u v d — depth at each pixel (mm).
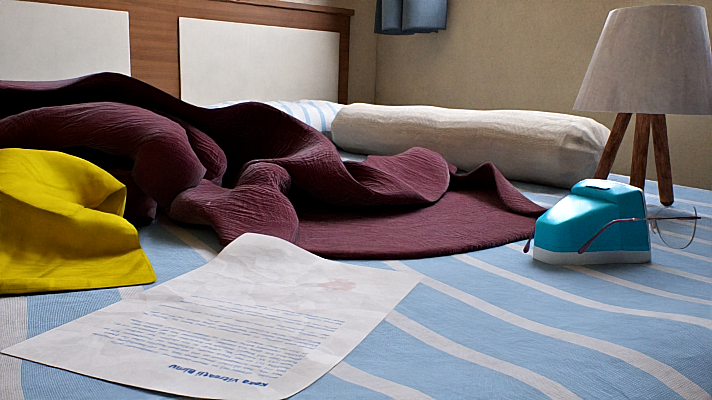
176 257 616
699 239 781
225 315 460
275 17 2136
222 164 852
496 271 605
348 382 345
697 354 394
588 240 638
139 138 716
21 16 1740
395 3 2026
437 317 473
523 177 1222
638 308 493
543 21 1671
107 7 1856
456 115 1381
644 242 652
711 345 404
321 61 2249
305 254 622
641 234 649
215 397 327
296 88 2216
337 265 605
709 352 397
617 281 586
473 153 1289
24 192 583
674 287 572
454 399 312
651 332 426
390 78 2348
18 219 577
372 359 389
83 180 668
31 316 450
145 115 750
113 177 684
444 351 405
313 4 2248
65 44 1808
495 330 448
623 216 643
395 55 2309
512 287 556
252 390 338
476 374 357
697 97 886
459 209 908
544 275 597
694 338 413
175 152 720
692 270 635
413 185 1005
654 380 367
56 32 1791
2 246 558
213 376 361
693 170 1332
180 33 1971
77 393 339
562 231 630
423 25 1980
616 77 921
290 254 614
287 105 1807
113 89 810
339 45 2286
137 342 407
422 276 577
